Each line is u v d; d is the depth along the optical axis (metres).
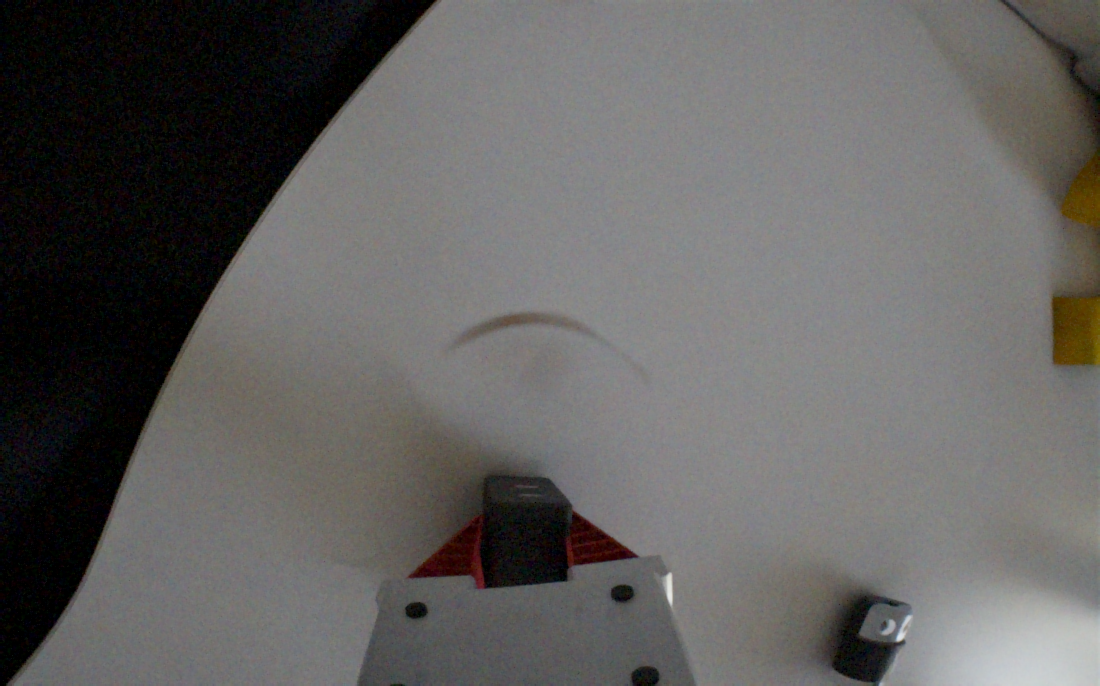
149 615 0.218
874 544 0.292
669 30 0.276
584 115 0.266
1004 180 0.324
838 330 0.288
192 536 0.227
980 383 0.311
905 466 0.296
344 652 0.239
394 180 0.250
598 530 0.213
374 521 0.244
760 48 0.286
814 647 0.284
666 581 0.172
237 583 0.230
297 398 0.240
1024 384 0.322
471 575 0.185
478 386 0.255
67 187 0.844
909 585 0.298
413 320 0.250
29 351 0.174
